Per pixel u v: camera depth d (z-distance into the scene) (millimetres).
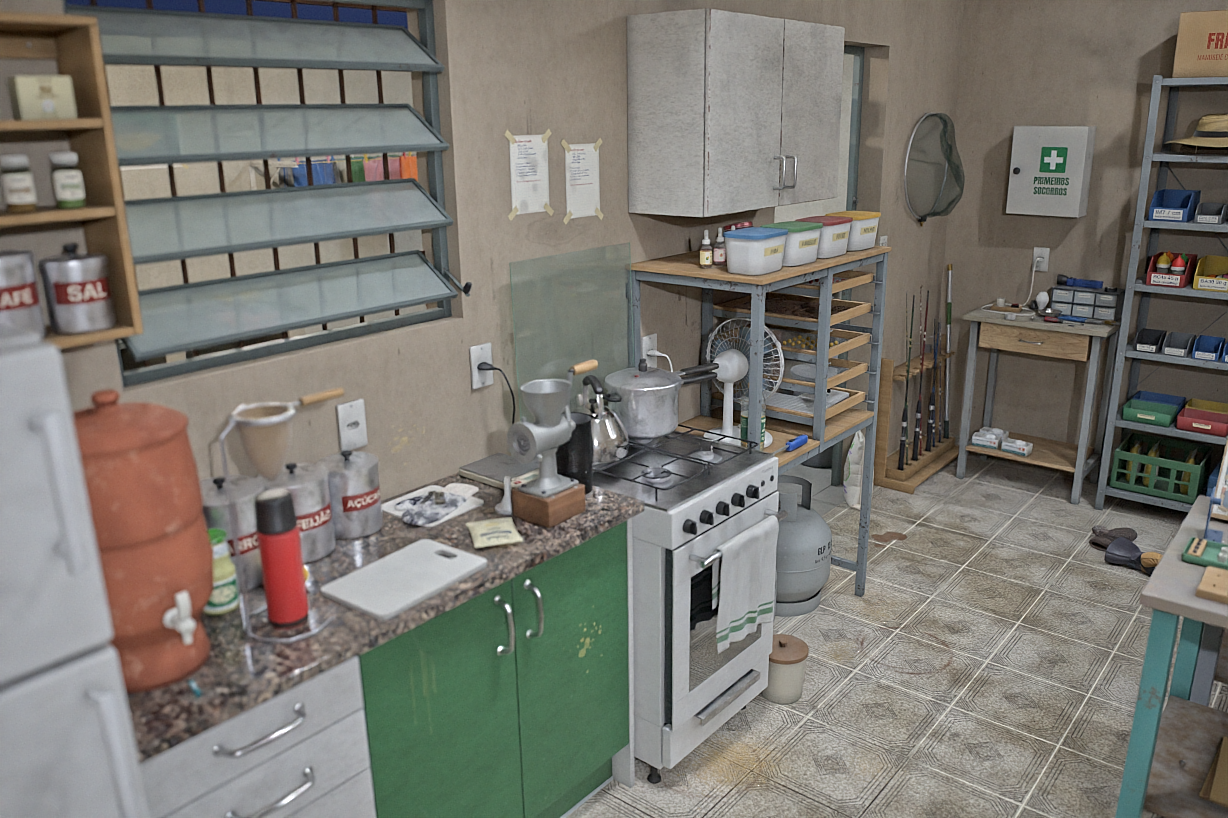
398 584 1964
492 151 2515
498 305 2631
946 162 4573
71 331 1661
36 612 1185
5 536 1141
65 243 1748
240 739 1656
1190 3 4119
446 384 2536
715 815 2564
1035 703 3022
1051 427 4942
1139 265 4498
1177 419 4199
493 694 2153
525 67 2552
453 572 2013
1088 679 3144
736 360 3036
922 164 4668
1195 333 4411
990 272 4961
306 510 2060
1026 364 4951
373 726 1891
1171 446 4540
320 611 1883
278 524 1756
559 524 2274
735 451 2808
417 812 2030
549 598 2247
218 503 1895
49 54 1660
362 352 2309
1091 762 2738
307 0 5324
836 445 4770
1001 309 4724
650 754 2645
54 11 1663
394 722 1933
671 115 2801
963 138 4889
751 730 2920
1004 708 3001
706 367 2959
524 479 2502
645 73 2825
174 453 1565
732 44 2748
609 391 2821
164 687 1631
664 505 2427
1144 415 4283
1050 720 2935
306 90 5486
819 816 2552
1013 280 4894
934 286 5062
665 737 2595
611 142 2873
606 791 2664
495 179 2541
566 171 2743
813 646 3378
